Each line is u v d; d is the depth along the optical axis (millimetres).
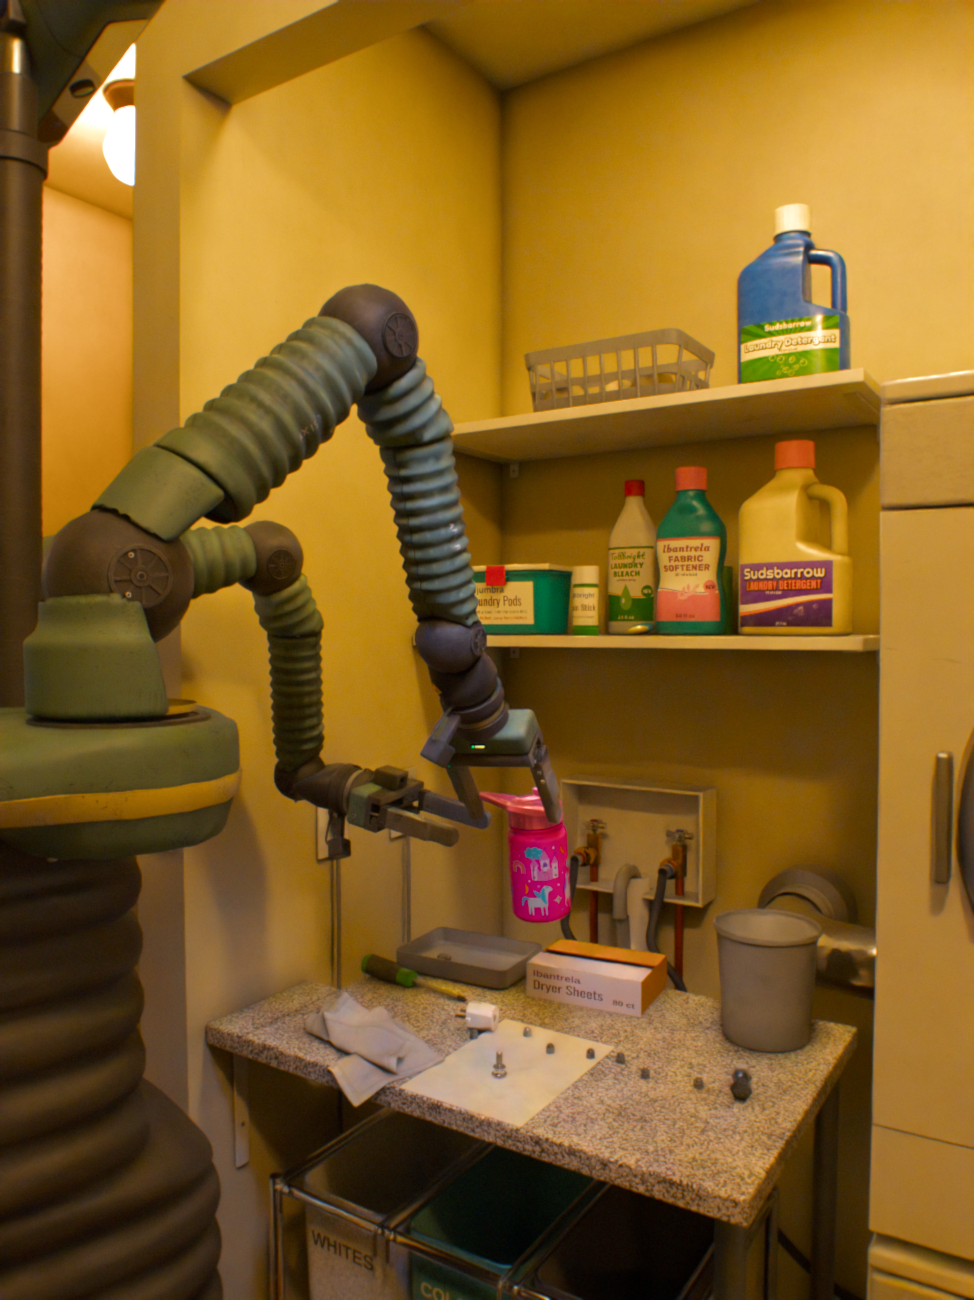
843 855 1581
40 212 846
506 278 1914
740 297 1444
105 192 2344
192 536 1118
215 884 1319
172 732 665
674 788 1680
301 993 1415
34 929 712
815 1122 1267
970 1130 875
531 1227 1423
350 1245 1232
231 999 1344
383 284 1609
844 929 1345
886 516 907
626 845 1792
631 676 1784
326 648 1503
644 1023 1305
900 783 905
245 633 1361
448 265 1766
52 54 821
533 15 1664
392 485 915
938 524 882
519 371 1902
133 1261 782
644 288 1753
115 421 2487
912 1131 903
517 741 1031
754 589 1414
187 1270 825
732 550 1674
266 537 1165
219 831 728
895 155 1511
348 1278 1237
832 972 1326
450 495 917
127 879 782
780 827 1638
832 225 1568
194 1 1233
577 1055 1206
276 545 1166
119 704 660
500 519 1927
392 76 1621
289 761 1278
